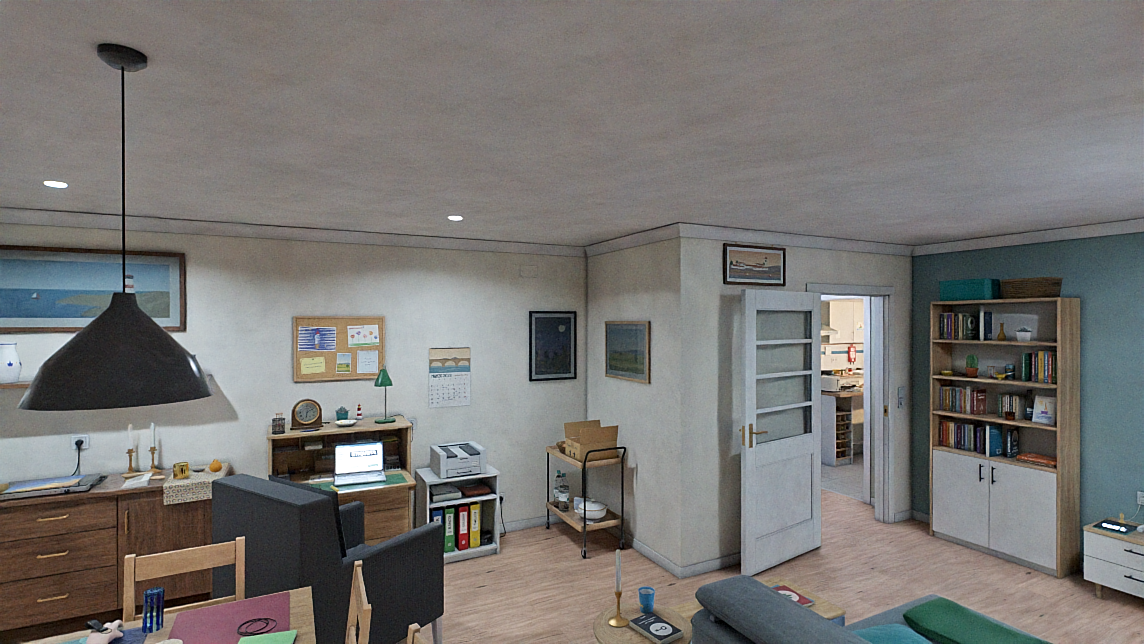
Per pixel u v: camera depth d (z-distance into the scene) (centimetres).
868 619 262.7
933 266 499.1
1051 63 149.0
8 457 338.1
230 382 390.4
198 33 132.9
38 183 276.0
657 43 138.0
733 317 417.7
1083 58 146.2
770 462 411.1
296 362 408.2
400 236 437.6
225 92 167.0
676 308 399.4
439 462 418.6
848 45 139.1
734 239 416.8
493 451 478.5
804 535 436.8
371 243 432.0
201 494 343.5
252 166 246.4
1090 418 401.6
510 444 485.5
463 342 466.2
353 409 427.2
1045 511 400.5
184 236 378.0
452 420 462.2
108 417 359.8
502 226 402.5
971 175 263.4
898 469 508.6
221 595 274.8
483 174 260.4
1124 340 385.1
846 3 120.7
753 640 189.9
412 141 212.6
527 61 147.4
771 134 205.2
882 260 497.2
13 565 305.7
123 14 124.6
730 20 127.5
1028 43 138.2
